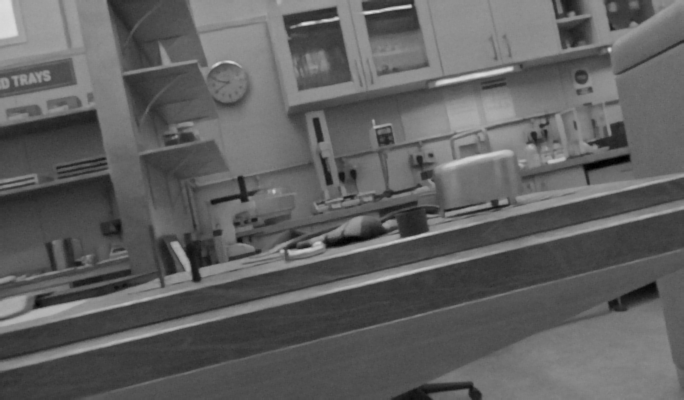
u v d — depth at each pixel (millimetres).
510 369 2959
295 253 671
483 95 4233
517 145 4251
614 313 3563
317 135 3801
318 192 4057
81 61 3903
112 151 2255
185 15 2668
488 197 794
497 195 795
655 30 1979
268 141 4031
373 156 4117
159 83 2511
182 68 2371
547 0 3987
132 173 2260
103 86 2262
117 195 2250
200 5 8094
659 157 2112
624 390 2394
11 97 3838
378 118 4134
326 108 4091
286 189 4031
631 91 2218
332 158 3808
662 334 2983
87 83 3901
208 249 3155
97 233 3865
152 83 2488
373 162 4115
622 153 3572
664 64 1966
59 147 3860
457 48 3892
